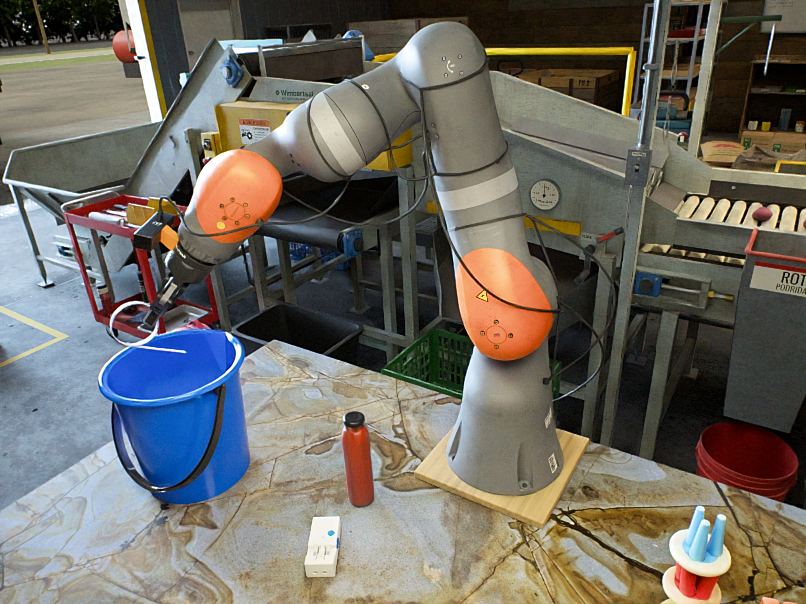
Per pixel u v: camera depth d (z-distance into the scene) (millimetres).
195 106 3147
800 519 1081
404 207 2609
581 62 9285
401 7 10586
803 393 1820
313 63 3093
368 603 968
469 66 855
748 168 3562
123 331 3571
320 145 920
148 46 7030
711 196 2716
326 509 1157
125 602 989
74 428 2933
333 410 1446
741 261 2032
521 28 9587
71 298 4344
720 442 2216
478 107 884
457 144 915
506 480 1138
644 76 6911
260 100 2900
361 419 1084
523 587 982
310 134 916
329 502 1174
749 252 1755
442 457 1252
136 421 1091
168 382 1299
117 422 1242
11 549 1100
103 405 3100
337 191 3313
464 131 900
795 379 1818
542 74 9520
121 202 3695
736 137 8248
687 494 1149
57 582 1030
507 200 973
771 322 1798
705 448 2200
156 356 1267
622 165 2570
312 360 1659
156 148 3581
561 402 2949
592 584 981
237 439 1207
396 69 963
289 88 2770
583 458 1254
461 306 1025
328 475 1243
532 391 1110
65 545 1104
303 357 1676
